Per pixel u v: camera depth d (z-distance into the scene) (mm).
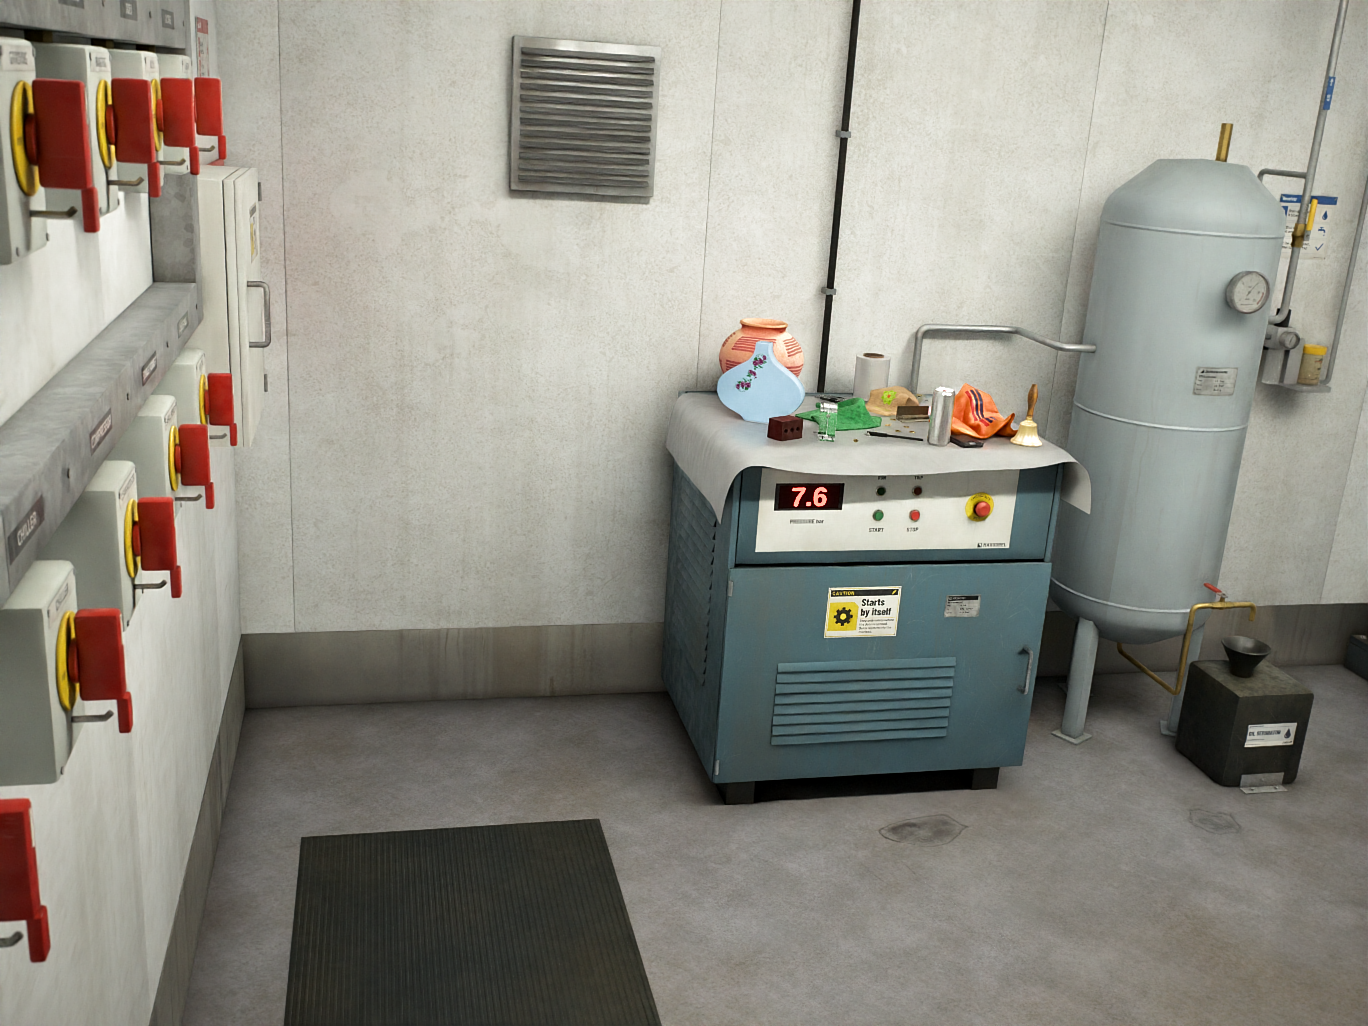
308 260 3620
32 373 1544
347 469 3816
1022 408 4244
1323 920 3254
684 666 3842
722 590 3414
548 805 3539
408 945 2925
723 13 3670
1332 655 4825
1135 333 3730
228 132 3479
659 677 4238
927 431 3597
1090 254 4136
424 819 3433
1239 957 3085
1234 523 4560
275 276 3613
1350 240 4329
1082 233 4109
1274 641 4747
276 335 3660
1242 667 3889
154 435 1855
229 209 2511
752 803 3618
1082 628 4022
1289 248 4282
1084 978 2972
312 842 3288
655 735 3965
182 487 2731
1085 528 3948
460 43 3541
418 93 3555
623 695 4214
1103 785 3845
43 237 1187
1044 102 3955
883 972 2946
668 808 3564
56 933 1640
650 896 3168
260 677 3941
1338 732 4291
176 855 2616
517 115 3581
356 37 3480
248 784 3544
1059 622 4517
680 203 3801
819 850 3412
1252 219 3585
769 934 3054
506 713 4041
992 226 4036
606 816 3505
